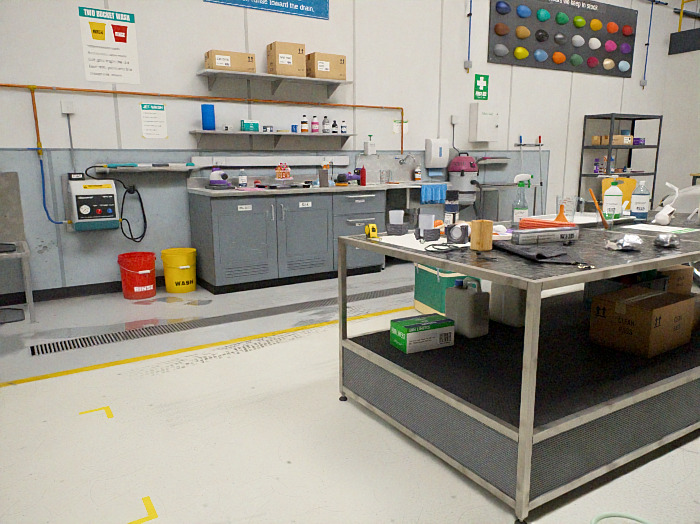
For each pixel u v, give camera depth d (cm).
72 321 407.4
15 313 427.4
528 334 167.6
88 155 465.4
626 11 807.5
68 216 463.3
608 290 315.2
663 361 237.4
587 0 759.6
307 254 517.2
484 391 207.3
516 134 733.1
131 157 483.3
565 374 223.1
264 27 527.9
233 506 191.5
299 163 565.6
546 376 221.3
